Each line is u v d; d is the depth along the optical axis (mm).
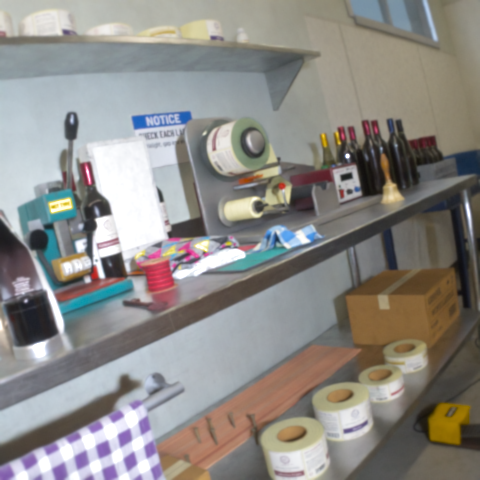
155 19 1621
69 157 915
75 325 733
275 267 886
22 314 576
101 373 1397
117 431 560
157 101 1615
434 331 1719
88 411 1351
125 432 567
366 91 2696
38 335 585
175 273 947
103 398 1393
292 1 2241
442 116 3618
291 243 1000
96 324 710
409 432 1660
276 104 2035
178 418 1590
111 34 1259
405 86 3126
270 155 1405
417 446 1556
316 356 1898
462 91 4129
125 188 1229
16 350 584
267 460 1137
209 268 951
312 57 1908
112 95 1484
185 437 1455
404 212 1295
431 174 2283
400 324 1760
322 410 1256
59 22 1134
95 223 957
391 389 1390
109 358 630
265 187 1497
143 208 1266
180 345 1623
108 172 1194
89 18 1424
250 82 1967
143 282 1014
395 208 1300
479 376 1911
